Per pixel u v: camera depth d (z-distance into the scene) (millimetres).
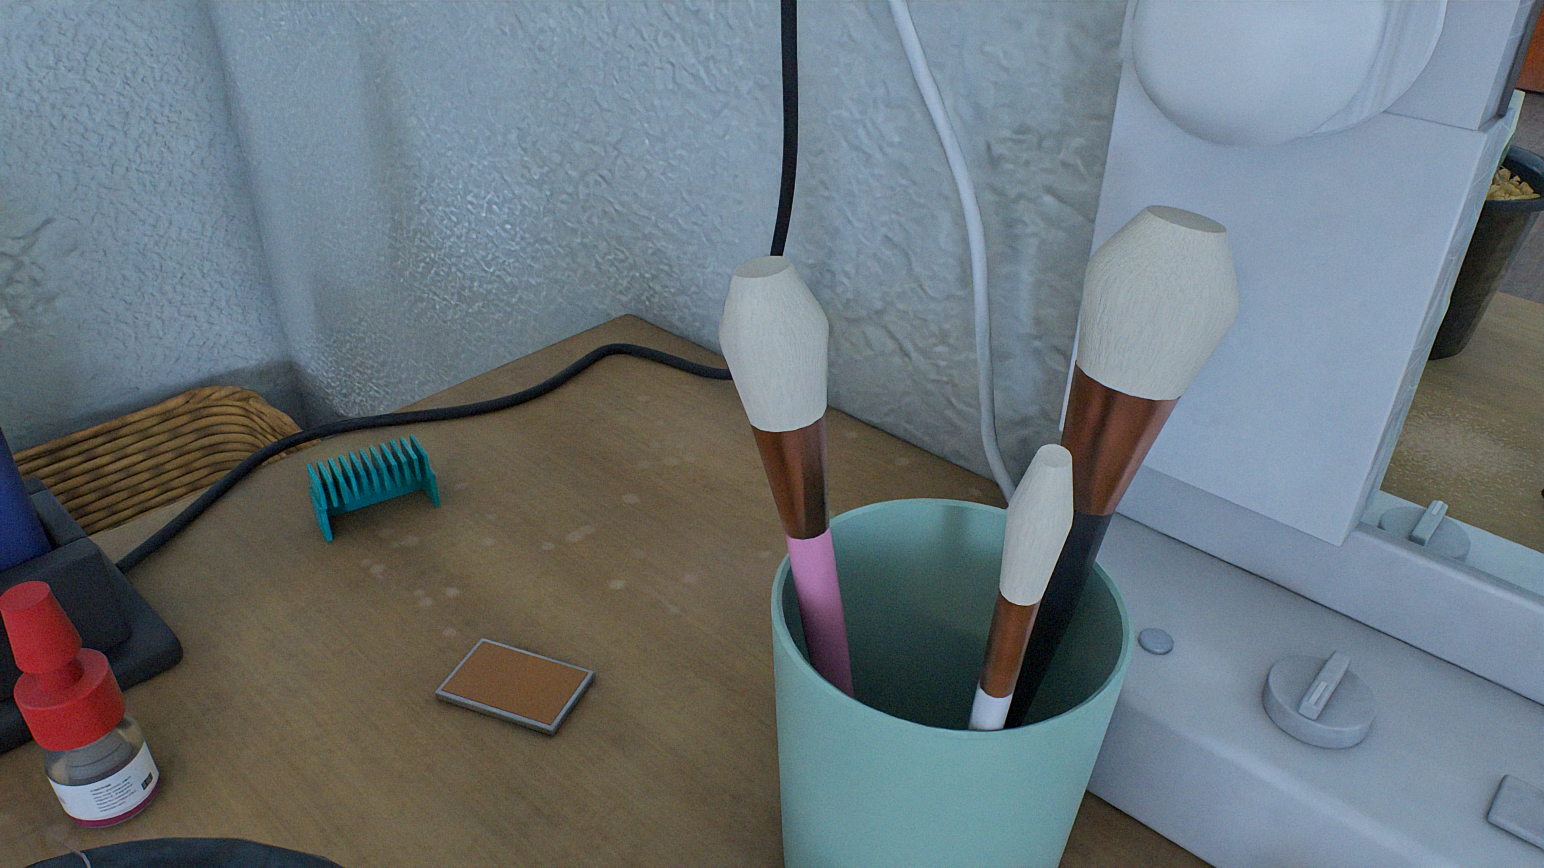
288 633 379
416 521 435
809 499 243
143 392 898
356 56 698
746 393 229
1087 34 363
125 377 882
